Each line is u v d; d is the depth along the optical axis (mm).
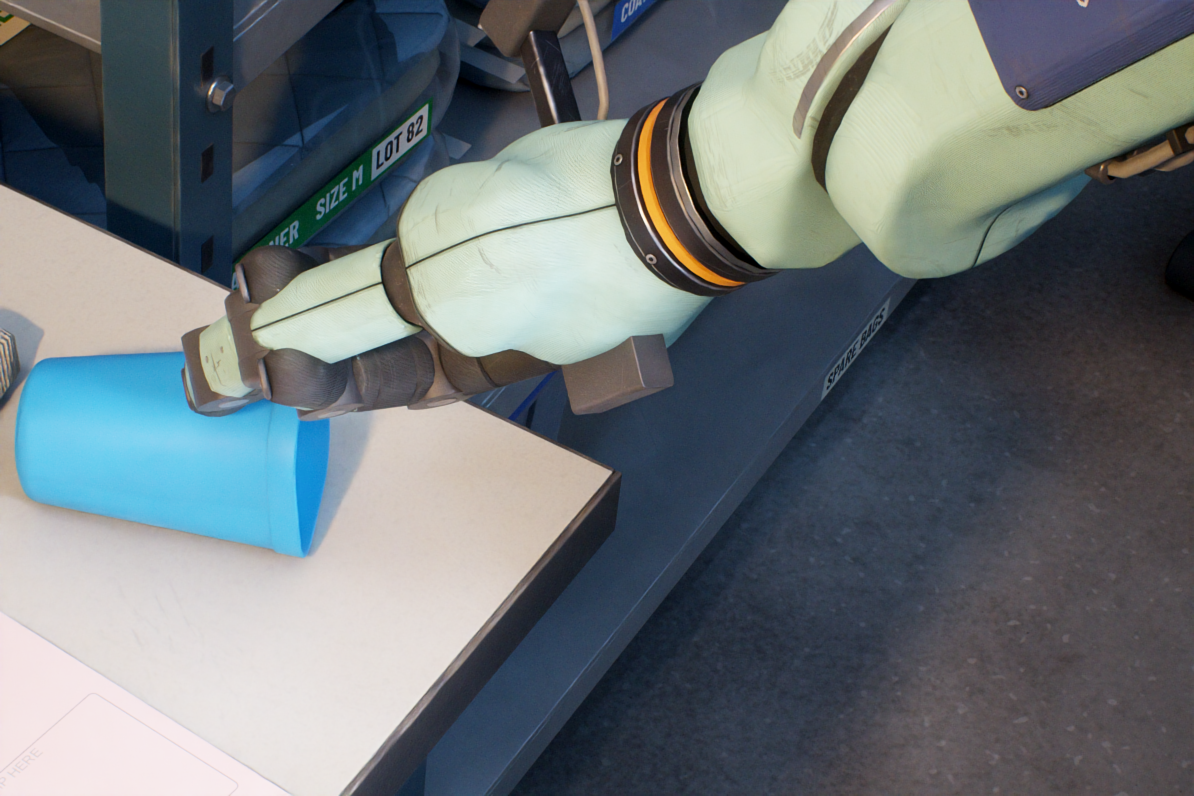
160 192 1287
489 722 2039
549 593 1119
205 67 1255
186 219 1296
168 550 1090
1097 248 2655
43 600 1068
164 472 1061
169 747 1024
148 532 1095
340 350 956
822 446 2453
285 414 1054
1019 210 859
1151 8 713
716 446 2242
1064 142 781
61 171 1551
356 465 1128
